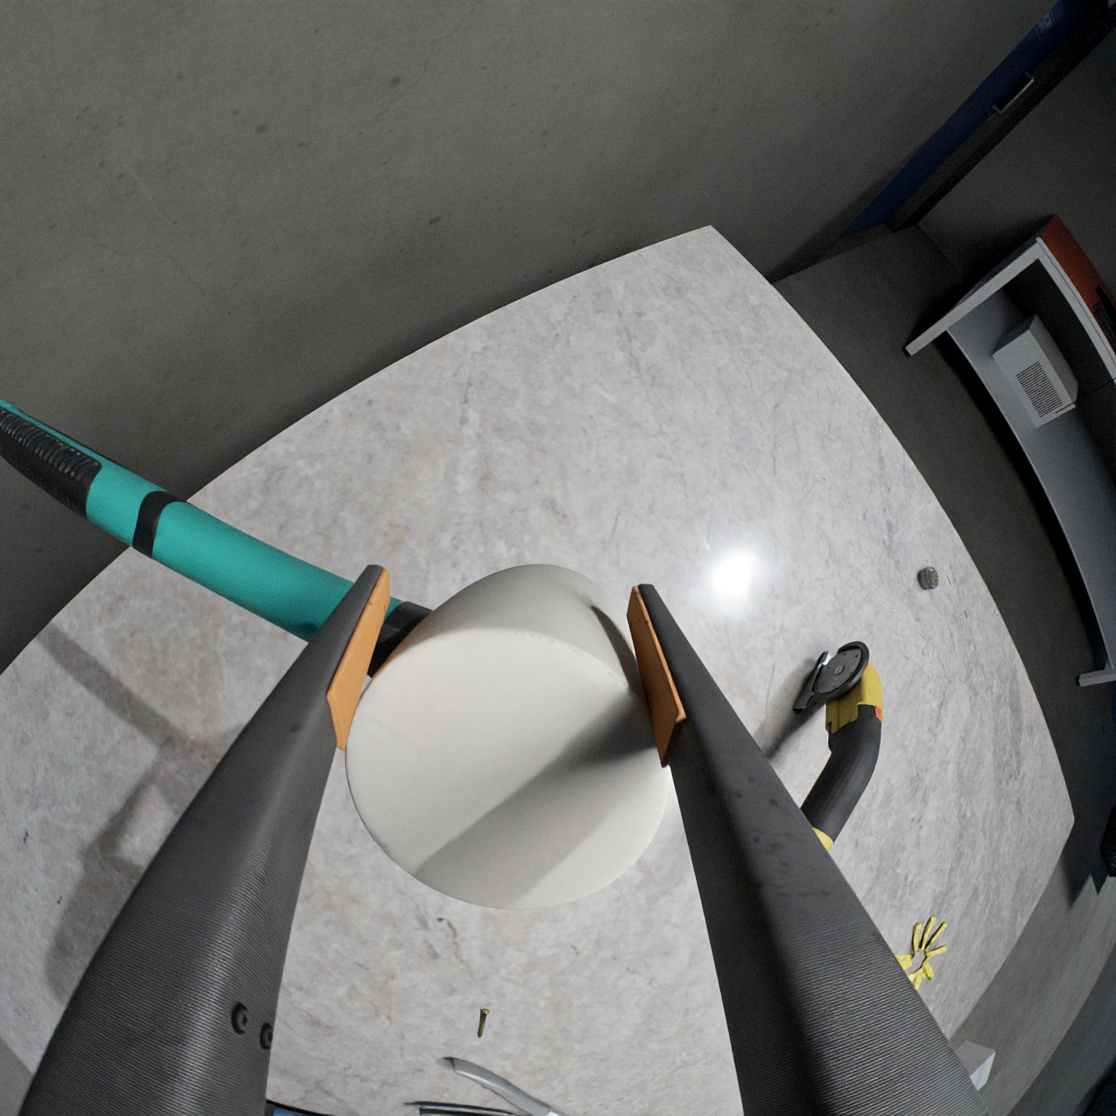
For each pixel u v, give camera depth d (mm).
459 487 499
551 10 307
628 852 93
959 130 1318
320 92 278
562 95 436
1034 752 625
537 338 562
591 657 91
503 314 560
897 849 517
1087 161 1148
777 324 666
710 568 542
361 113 325
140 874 328
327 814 398
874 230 2132
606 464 542
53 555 463
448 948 389
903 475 660
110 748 353
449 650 91
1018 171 1577
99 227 236
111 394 384
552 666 90
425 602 466
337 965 358
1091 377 1917
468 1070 334
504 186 540
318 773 66
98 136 170
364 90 303
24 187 149
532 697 91
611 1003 404
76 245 230
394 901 391
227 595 136
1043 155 1370
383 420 497
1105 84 677
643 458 554
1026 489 1939
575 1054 378
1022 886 561
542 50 357
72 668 358
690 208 861
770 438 606
